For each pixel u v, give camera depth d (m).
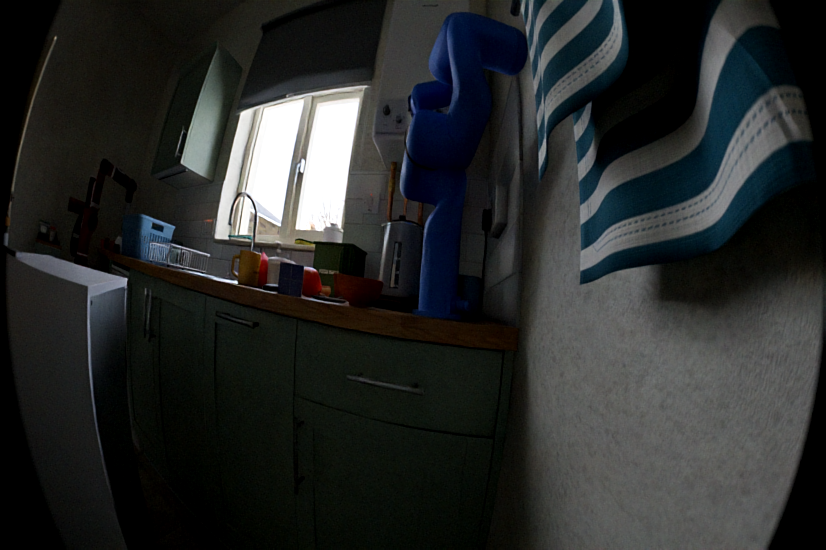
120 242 1.123
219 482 0.600
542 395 0.335
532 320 0.425
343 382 0.570
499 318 0.698
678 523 0.058
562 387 0.272
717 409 0.056
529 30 0.198
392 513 0.531
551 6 0.123
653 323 0.126
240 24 1.633
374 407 0.555
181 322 0.686
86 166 0.914
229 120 1.478
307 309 0.578
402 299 0.753
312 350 0.588
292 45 1.429
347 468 0.557
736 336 0.050
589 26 0.095
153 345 0.707
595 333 0.210
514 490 0.384
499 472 0.502
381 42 1.330
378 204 1.207
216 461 0.608
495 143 0.987
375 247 1.200
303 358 0.590
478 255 1.129
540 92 0.184
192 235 1.425
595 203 0.157
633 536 0.093
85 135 0.810
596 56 0.094
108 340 0.337
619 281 0.175
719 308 0.065
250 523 0.580
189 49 1.821
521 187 0.532
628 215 0.110
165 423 0.674
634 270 0.154
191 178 1.352
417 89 0.714
